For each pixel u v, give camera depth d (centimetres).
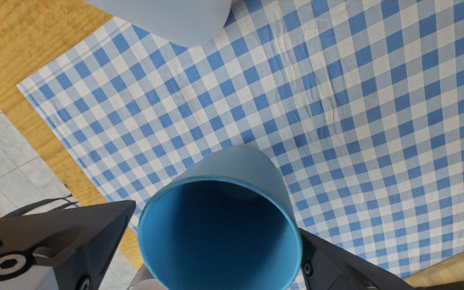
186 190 16.0
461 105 17.3
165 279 12.5
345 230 23.3
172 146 20.7
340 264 9.7
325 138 19.3
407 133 18.5
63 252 6.0
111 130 20.5
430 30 15.4
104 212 9.1
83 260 6.9
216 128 19.6
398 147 19.1
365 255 24.6
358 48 16.2
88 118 20.1
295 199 22.1
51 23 17.1
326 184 21.2
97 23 16.9
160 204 12.0
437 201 21.0
